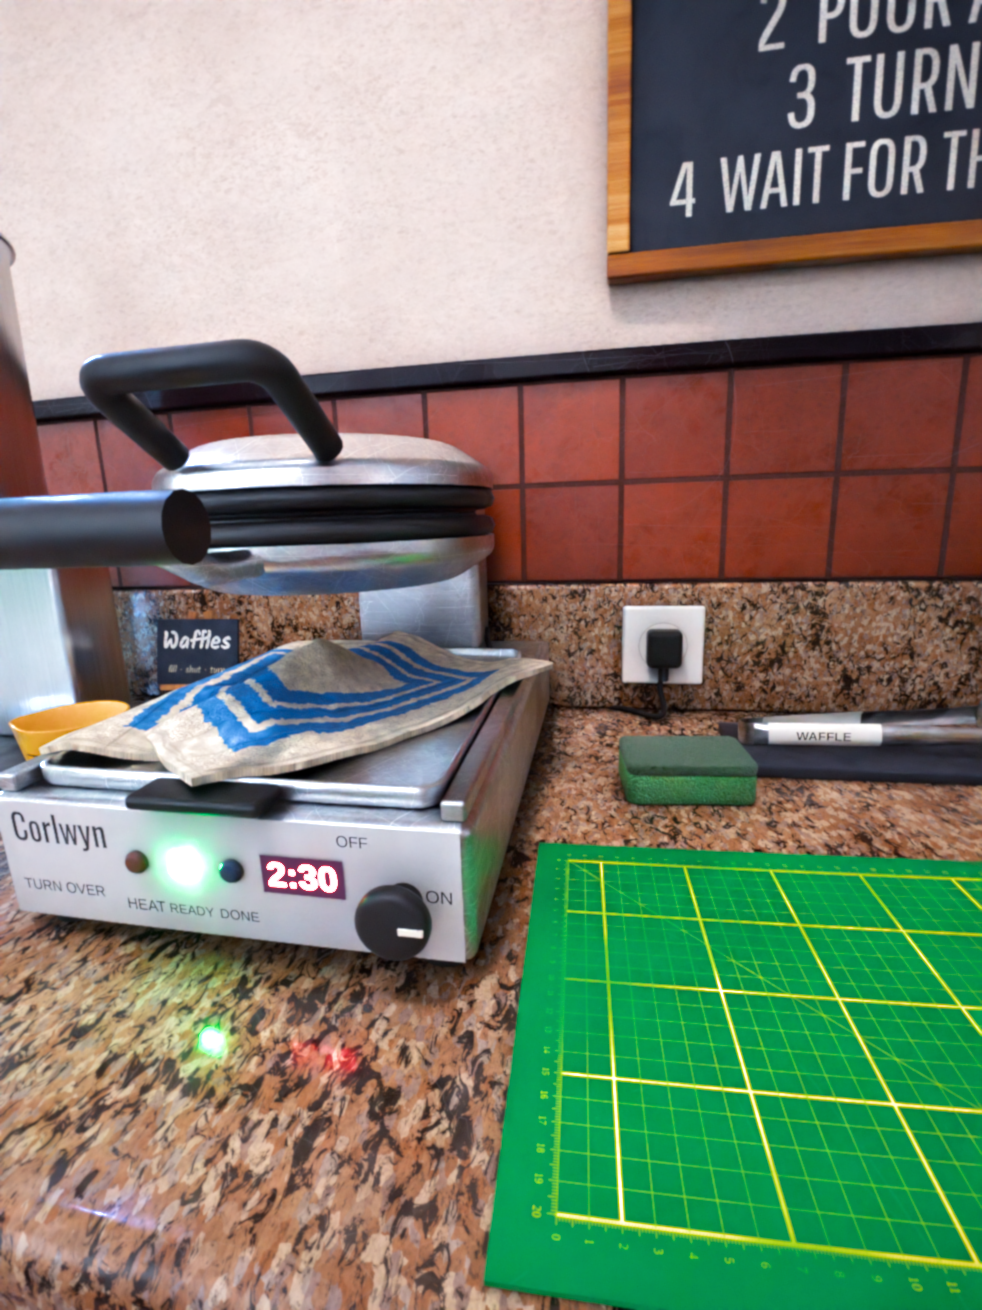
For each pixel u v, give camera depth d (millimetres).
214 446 334
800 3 509
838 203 537
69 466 747
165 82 633
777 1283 163
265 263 657
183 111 637
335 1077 235
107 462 735
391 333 650
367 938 256
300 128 620
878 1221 176
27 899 320
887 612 598
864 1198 183
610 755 544
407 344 649
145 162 656
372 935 255
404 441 345
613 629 653
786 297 574
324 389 656
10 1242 184
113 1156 206
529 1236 177
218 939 317
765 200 547
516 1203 186
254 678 393
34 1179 198
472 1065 238
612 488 633
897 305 559
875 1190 185
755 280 576
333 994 277
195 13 612
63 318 716
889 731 492
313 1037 254
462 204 608
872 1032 243
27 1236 184
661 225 567
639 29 535
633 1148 201
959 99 503
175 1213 188
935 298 552
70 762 336
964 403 557
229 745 326
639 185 563
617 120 547
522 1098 221
